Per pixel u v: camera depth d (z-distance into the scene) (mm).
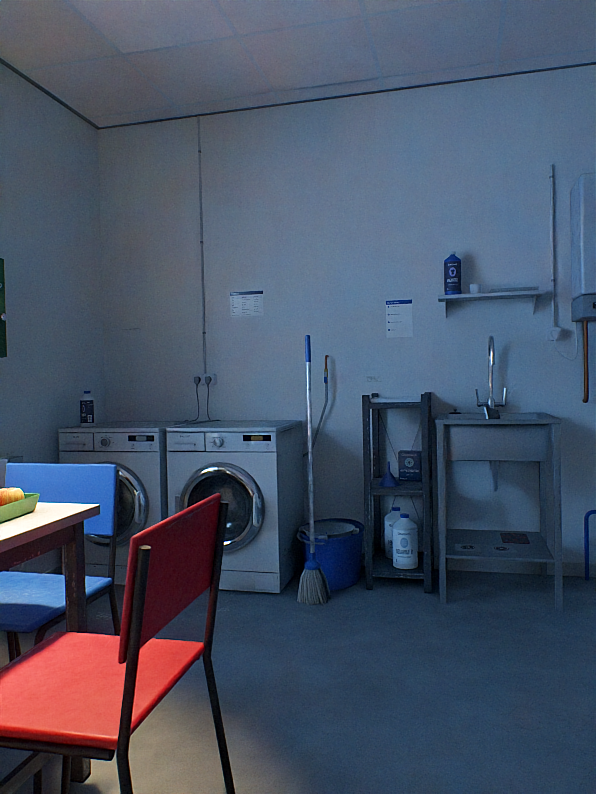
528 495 3391
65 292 3600
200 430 3201
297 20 2798
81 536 1703
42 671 1359
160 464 3250
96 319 3906
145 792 1649
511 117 3366
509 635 2593
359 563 3317
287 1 2656
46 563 3393
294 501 3433
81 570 1700
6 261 3130
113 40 2928
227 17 2760
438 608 2913
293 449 3431
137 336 3924
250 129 3716
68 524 1595
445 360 3479
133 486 3228
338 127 3590
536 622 2723
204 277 3808
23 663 1401
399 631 2659
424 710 2024
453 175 3445
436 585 3234
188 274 3832
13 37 2885
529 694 2111
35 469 2106
